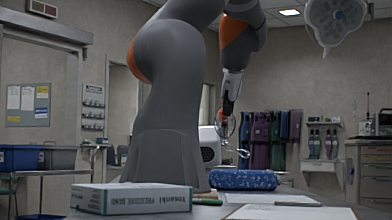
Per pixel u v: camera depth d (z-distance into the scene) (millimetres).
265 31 1997
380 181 5880
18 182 7421
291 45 9500
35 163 4416
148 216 1013
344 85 9053
